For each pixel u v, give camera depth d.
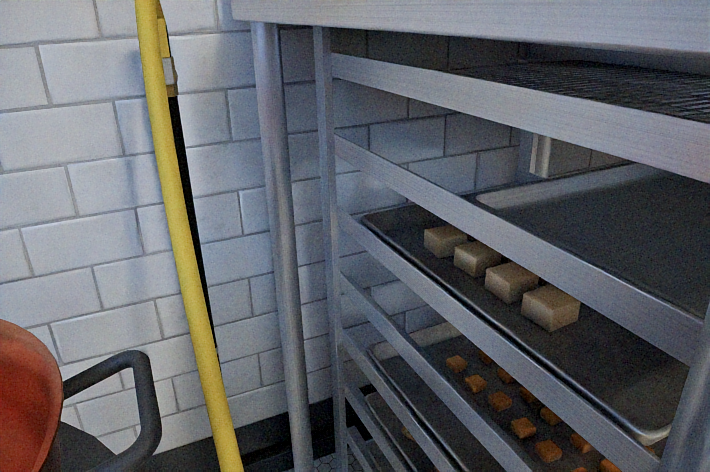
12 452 0.442
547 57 0.792
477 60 0.913
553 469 0.609
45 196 0.703
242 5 0.633
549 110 0.354
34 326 0.761
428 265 0.634
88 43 0.659
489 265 0.604
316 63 0.685
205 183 0.790
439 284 0.572
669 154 0.282
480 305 0.549
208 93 0.745
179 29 0.698
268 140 0.710
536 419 0.684
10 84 0.640
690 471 0.207
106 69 0.678
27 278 0.732
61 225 0.725
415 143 0.922
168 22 0.689
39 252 0.725
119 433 0.885
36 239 0.717
